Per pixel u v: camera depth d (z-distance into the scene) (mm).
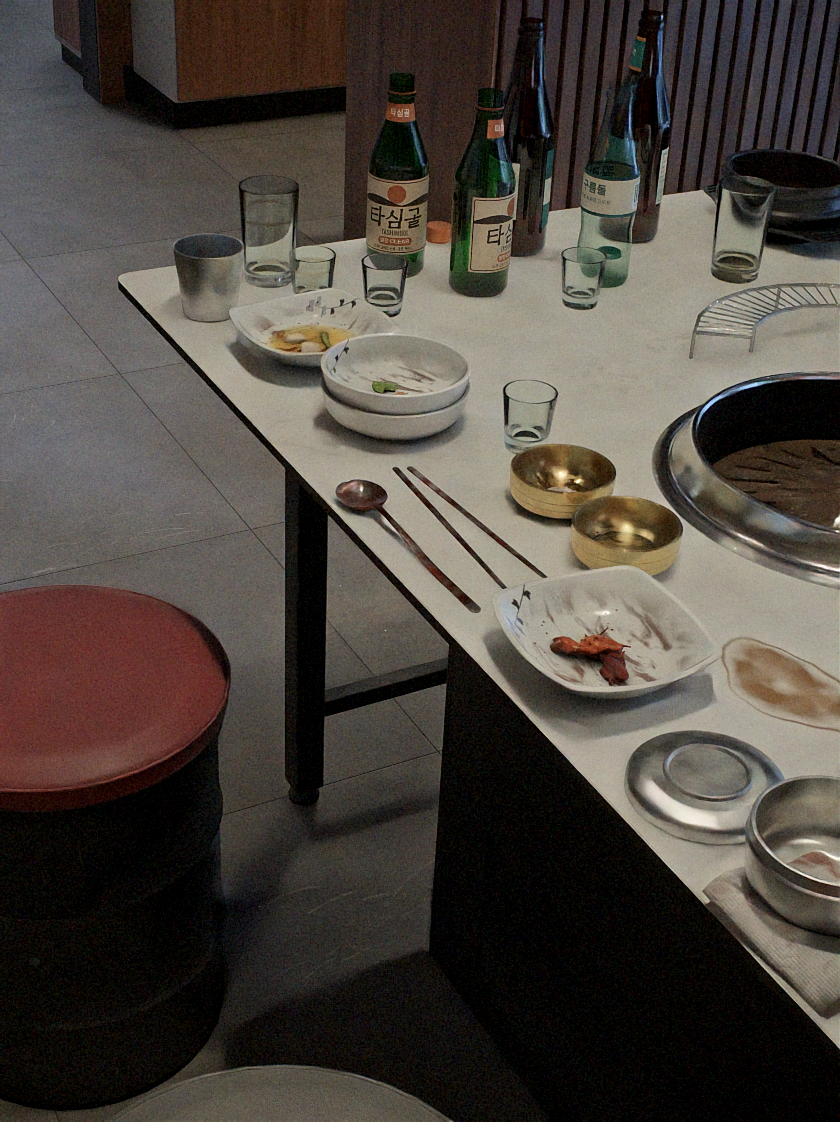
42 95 4826
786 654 1218
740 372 1638
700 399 1581
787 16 3361
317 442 1470
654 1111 1498
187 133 4577
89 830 1541
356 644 2491
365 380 1520
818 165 2007
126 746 1528
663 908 1405
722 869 1014
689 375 1627
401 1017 1864
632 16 3185
